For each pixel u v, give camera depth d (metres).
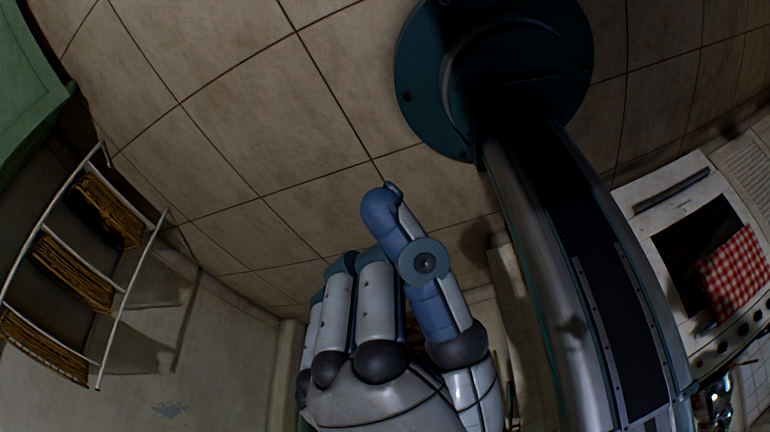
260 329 1.611
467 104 0.608
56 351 0.392
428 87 0.686
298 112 0.783
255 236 1.158
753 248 0.367
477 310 1.389
